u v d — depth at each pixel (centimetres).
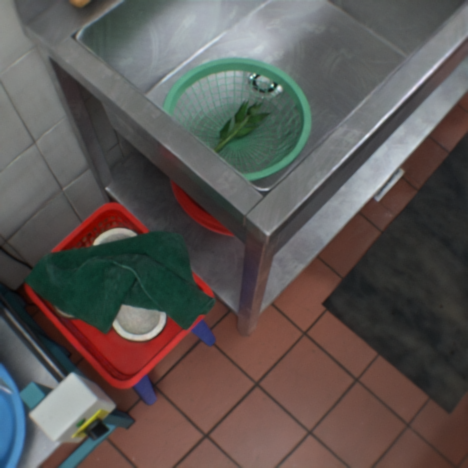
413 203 171.6
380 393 150.8
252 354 154.6
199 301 105.2
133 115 83.2
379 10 119.2
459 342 155.4
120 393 149.9
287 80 108.4
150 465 142.7
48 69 103.5
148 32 104.3
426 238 167.3
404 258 164.7
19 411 89.1
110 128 141.7
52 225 152.3
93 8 91.6
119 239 114.4
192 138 81.8
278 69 109.3
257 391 150.7
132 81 111.7
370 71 121.4
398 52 123.8
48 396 72.6
